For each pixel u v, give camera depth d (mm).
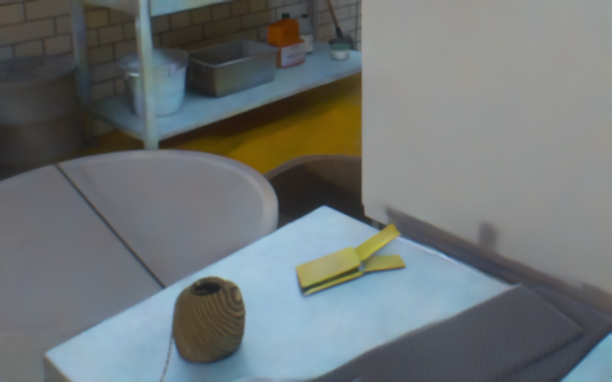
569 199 1075
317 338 910
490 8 1105
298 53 3969
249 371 851
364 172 1335
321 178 2122
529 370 855
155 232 1291
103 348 881
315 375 848
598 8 996
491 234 1177
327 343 902
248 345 894
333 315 954
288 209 2075
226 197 1421
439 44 1177
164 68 3154
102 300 1103
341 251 1051
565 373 855
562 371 855
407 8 1206
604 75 1007
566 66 1042
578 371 868
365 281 1028
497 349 879
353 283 1023
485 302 973
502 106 1121
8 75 2852
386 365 849
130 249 1218
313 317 949
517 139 1115
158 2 2943
